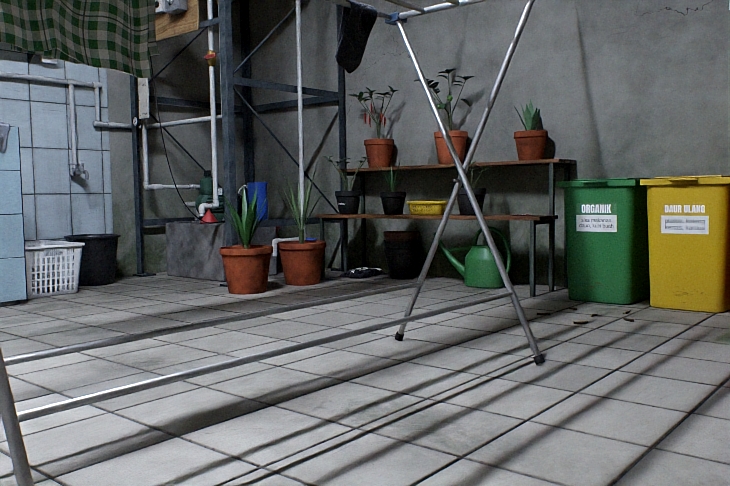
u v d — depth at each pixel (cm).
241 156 479.5
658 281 270.6
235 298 316.4
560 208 336.9
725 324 237.5
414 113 389.6
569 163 328.7
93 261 367.2
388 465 119.0
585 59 324.3
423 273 211.0
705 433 132.0
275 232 406.1
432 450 125.6
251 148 475.8
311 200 446.4
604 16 317.3
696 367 180.9
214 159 365.0
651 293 273.6
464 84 367.4
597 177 324.1
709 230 257.0
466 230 372.2
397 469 117.2
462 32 366.2
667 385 164.9
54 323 260.6
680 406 148.8
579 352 199.9
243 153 480.8
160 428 139.9
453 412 147.1
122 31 139.9
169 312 280.9
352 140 420.6
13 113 361.3
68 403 93.2
